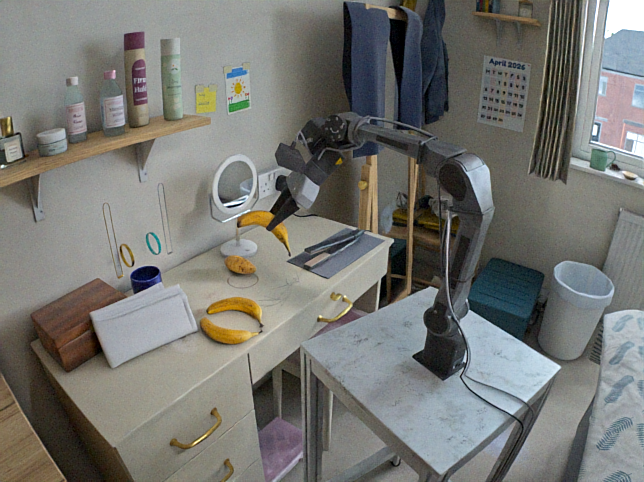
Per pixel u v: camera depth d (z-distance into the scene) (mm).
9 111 730
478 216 686
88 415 725
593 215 2086
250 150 1420
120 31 893
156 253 1141
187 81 1122
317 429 1041
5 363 854
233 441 1025
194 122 992
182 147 1184
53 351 821
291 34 1401
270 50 1346
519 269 2376
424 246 2677
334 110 1752
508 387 794
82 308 885
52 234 911
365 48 1410
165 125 948
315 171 895
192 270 1254
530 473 1370
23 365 900
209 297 1130
